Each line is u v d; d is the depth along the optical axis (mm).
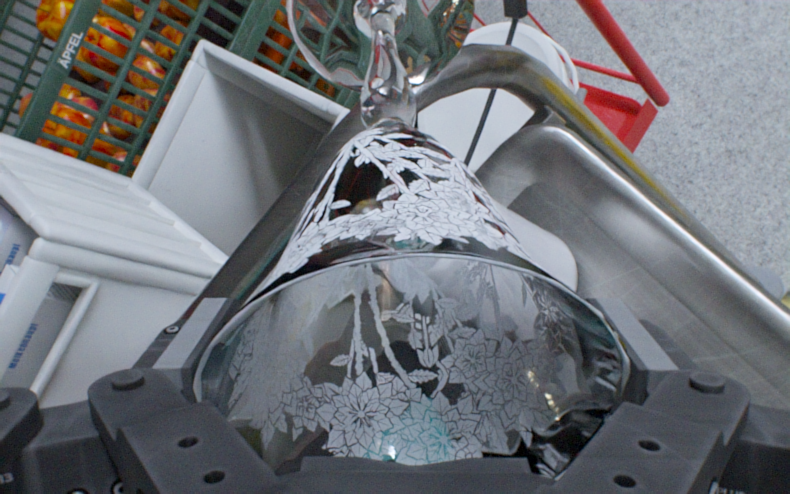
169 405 109
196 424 94
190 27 903
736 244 1136
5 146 765
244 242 405
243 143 982
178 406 108
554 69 956
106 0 1065
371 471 94
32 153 785
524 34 999
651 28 1305
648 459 85
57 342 609
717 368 337
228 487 81
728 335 335
